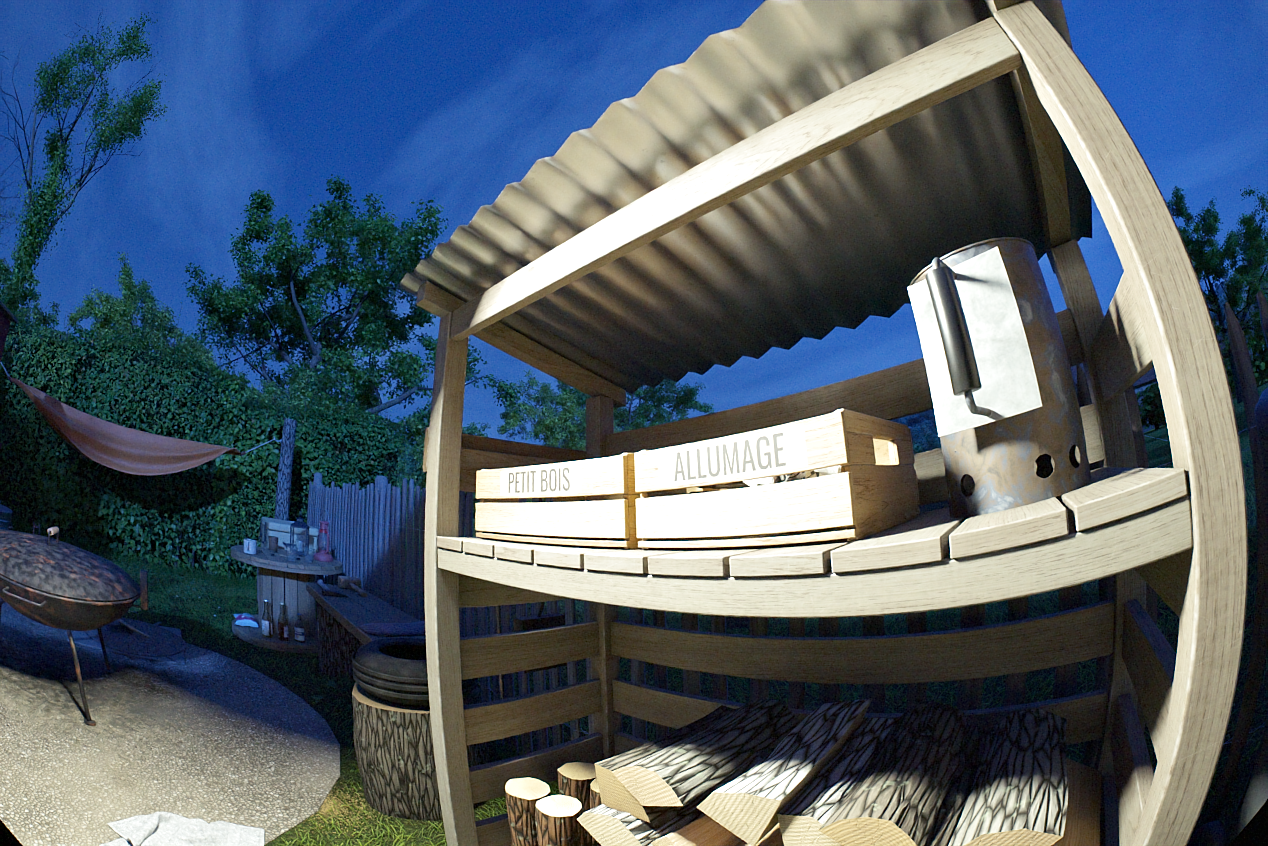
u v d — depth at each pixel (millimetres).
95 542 2095
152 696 764
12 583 396
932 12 414
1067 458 328
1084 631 380
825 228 710
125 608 775
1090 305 513
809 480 444
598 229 701
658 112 585
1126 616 320
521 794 583
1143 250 226
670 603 441
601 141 636
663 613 1030
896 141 558
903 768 316
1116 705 271
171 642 1261
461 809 559
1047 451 338
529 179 709
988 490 369
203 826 325
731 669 756
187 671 1087
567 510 673
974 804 228
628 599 478
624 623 961
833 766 390
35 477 1790
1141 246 228
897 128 546
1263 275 8416
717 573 416
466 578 814
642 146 643
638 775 425
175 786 413
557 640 893
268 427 3781
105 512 2236
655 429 1074
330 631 1741
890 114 427
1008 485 352
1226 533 124
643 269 854
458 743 634
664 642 875
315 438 4132
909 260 746
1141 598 324
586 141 652
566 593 542
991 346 384
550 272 756
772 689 1770
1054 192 507
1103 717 285
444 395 904
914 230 701
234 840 347
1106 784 196
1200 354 177
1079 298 529
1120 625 332
